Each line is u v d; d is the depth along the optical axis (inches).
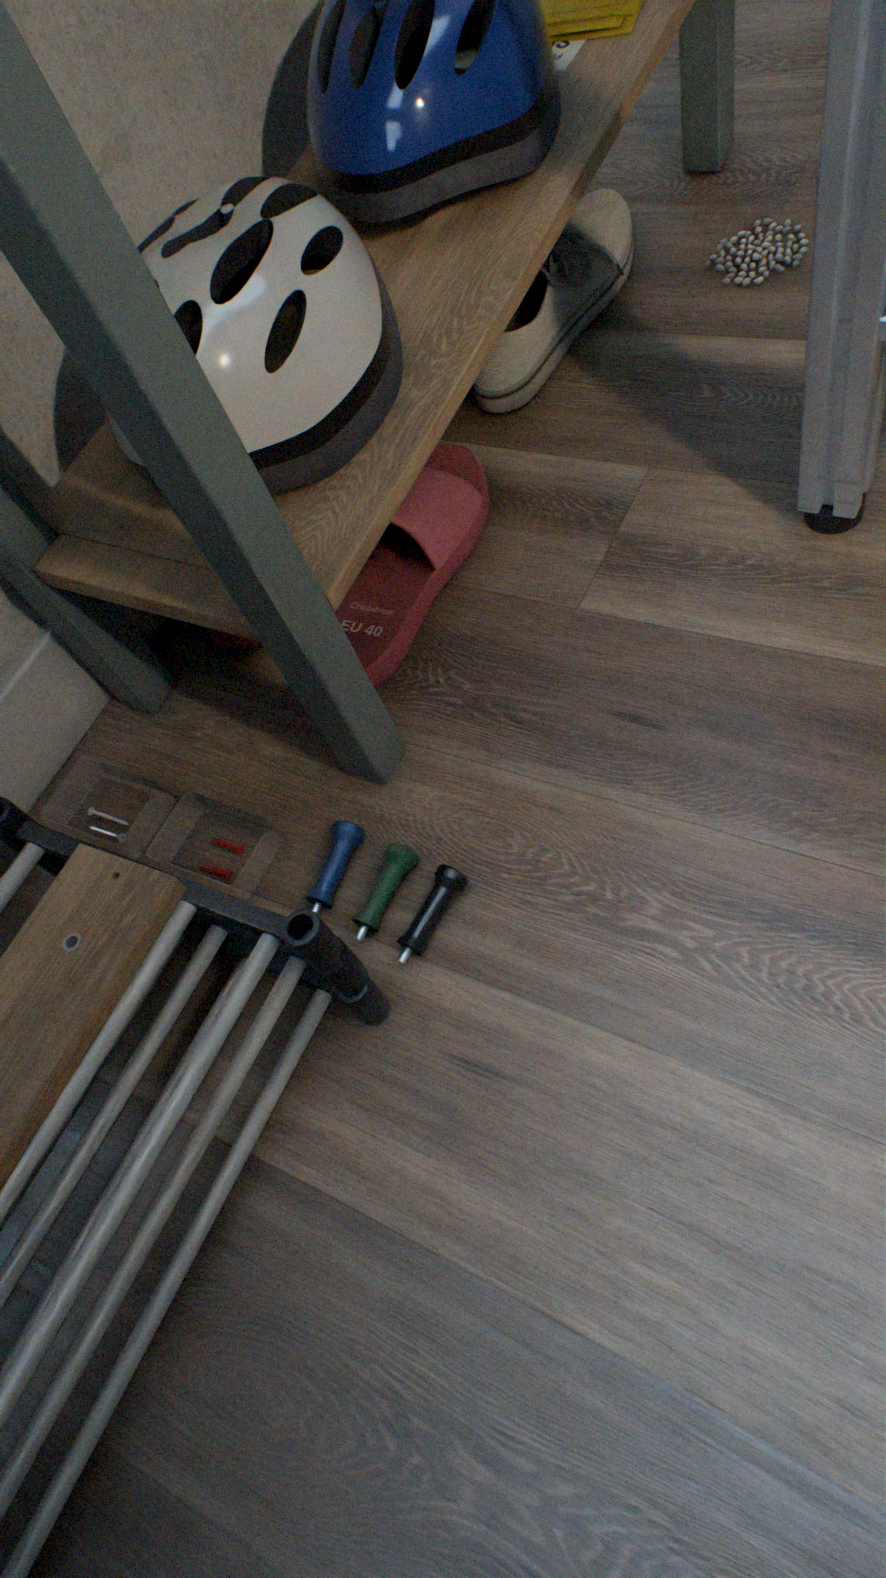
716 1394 23.32
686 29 41.30
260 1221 27.54
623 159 47.08
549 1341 24.53
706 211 43.87
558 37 38.43
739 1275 24.25
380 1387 24.97
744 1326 23.77
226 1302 26.78
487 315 32.26
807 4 48.72
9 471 33.46
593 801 31.30
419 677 35.50
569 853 30.61
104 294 19.67
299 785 34.44
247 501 24.27
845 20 22.86
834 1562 21.67
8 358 32.59
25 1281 28.41
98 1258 22.98
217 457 23.09
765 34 48.55
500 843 31.37
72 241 18.89
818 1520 22.00
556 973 28.83
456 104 32.48
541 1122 26.93
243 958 30.10
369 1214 26.90
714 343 39.98
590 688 33.45
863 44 23.20
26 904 34.74
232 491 23.75
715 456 37.13
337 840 31.98
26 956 26.25
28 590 32.74
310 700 30.31
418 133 32.46
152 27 34.52
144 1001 30.66
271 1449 24.97
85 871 27.15
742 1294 24.06
